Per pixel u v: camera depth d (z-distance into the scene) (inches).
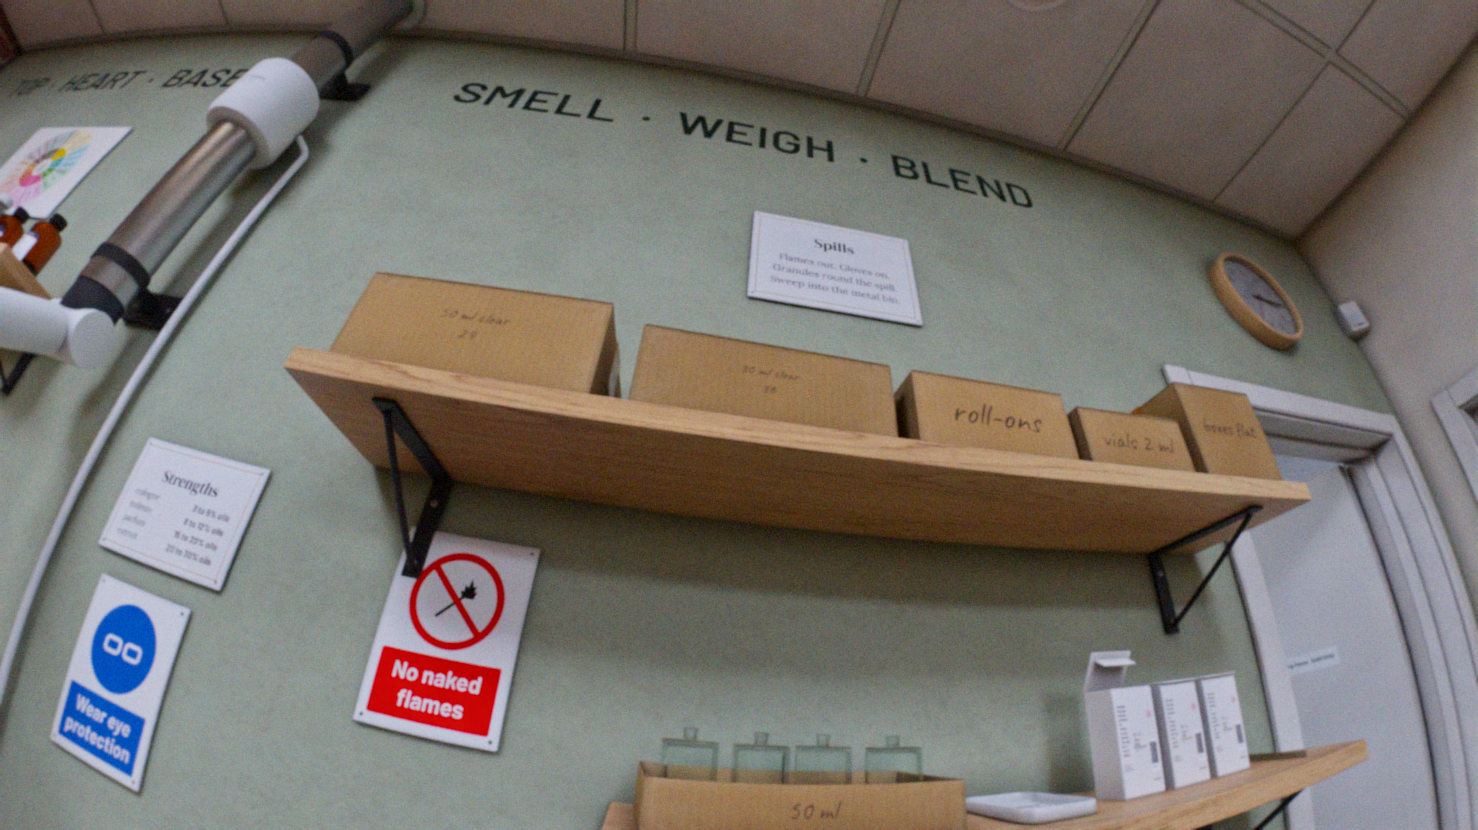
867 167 46.01
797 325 33.96
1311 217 55.90
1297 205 54.92
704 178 40.96
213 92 38.53
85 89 36.71
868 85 51.14
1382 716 32.62
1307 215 55.79
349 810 15.79
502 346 19.72
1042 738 21.97
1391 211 45.41
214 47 43.00
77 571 16.96
